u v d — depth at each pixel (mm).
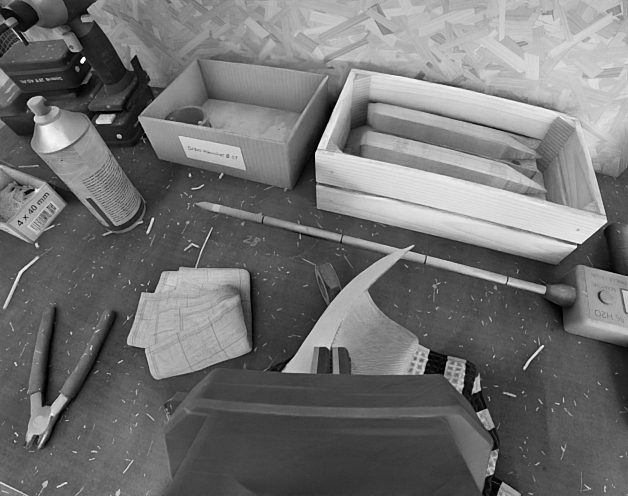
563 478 274
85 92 530
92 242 425
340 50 467
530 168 432
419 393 111
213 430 93
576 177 369
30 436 291
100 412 313
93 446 296
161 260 409
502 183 392
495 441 289
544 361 332
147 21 503
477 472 104
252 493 69
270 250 413
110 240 426
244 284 375
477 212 360
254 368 340
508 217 351
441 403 104
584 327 321
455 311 367
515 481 275
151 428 306
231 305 342
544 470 278
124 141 508
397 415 102
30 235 418
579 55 365
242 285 374
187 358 327
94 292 386
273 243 418
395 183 362
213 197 460
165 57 559
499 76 422
